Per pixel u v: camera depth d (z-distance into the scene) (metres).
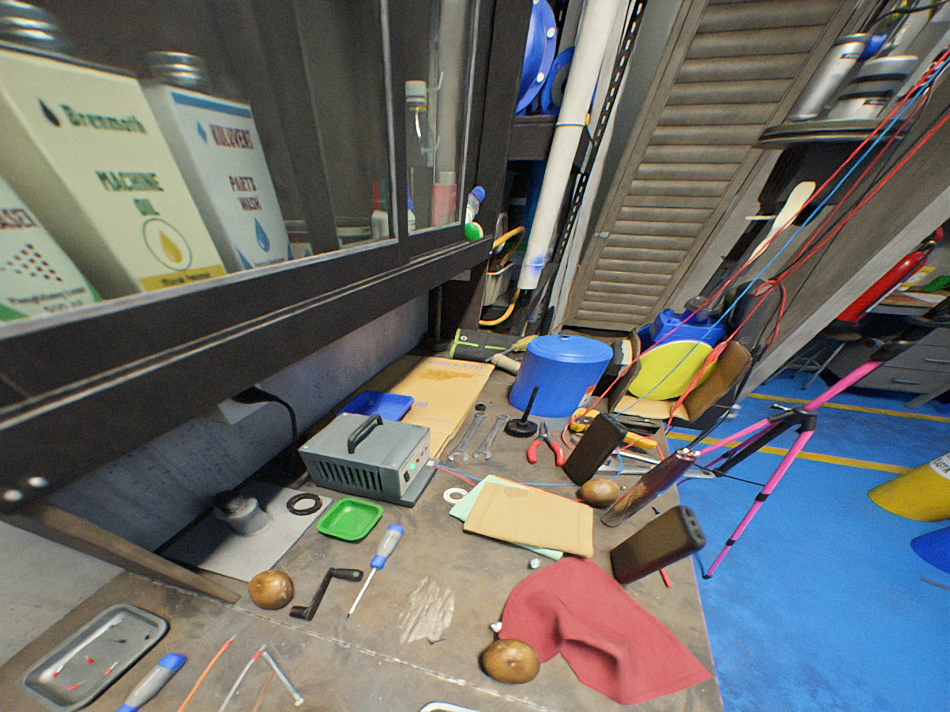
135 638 0.362
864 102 0.409
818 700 0.982
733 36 1.641
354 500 0.502
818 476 1.762
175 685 0.330
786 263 2.273
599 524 0.496
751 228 0.586
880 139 0.419
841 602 1.219
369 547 0.459
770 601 1.218
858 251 1.703
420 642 0.364
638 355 0.692
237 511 0.418
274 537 0.458
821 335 2.246
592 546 0.465
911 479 1.494
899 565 1.345
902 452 1.938
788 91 1.722
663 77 1.790
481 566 0.438
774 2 1.542
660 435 0.680
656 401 0.776
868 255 1.633
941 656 1.081
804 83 1.688
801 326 1.907
